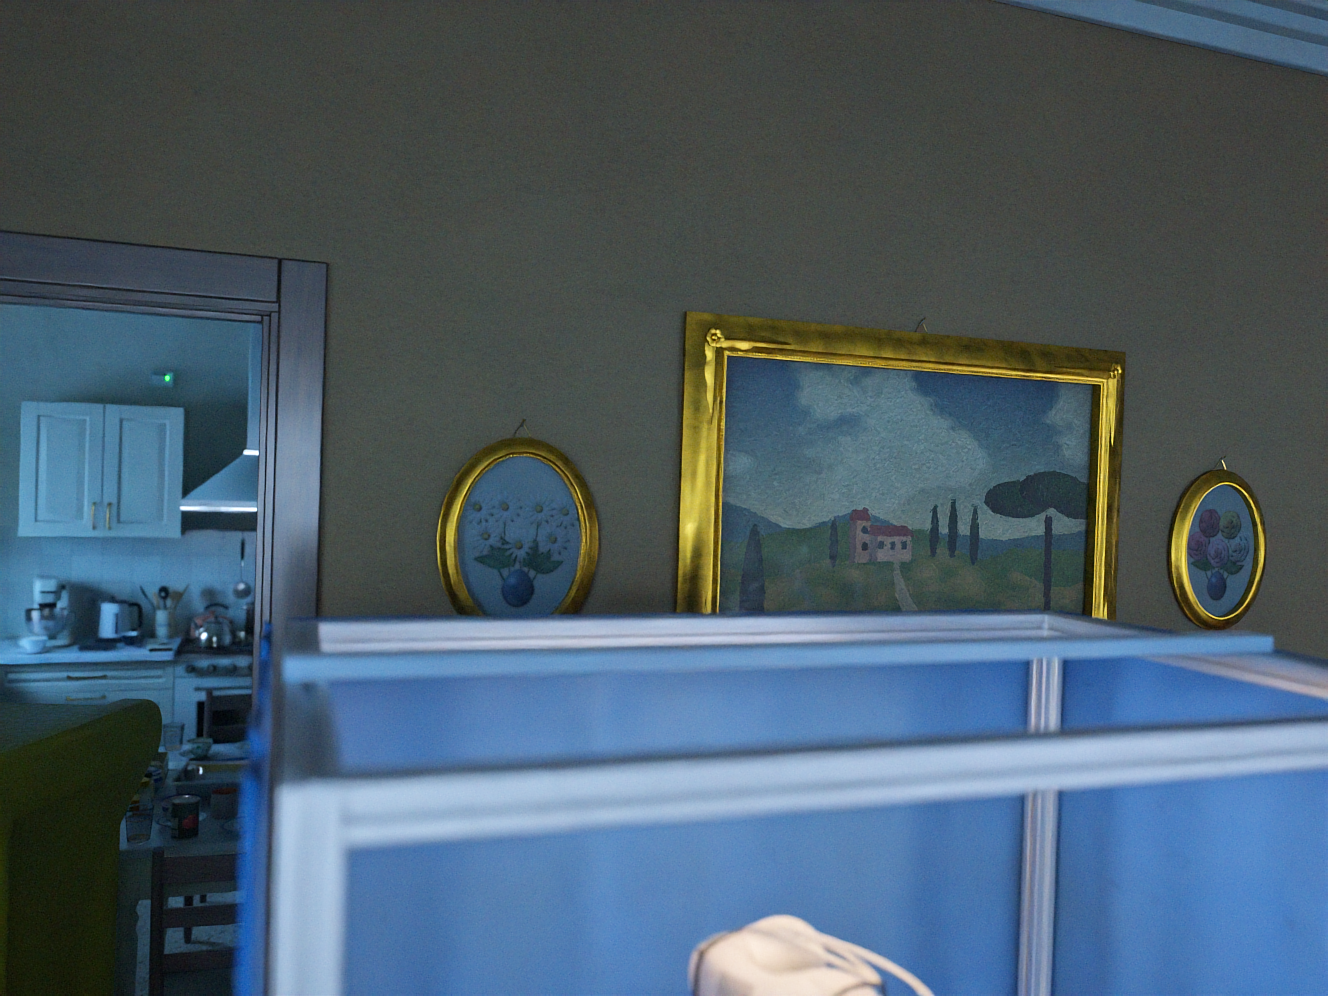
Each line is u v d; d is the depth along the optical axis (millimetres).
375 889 1133
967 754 633
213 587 6085
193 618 5919
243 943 524
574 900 1194
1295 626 2467
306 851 515
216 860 2660
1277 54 2375
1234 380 2387
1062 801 1383
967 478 2137
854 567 2052
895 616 1283
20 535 5457
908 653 933
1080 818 1352
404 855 1143
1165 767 685
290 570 1689
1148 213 2293
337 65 1712
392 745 1136
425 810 533
